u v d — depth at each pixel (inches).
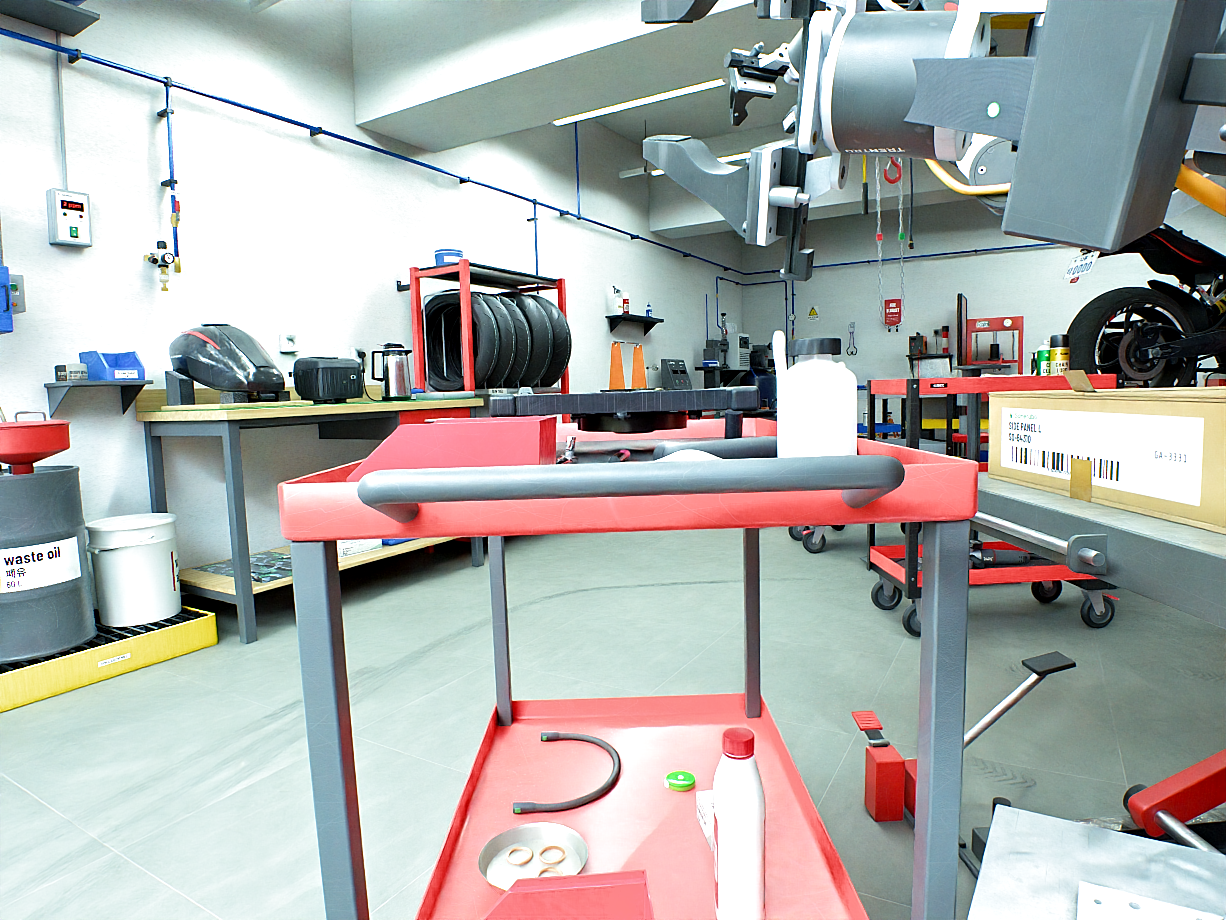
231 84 125.64
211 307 124.24
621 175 236.04
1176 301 130.12
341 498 21.34
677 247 284.50
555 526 21.47
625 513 21.45
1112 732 70.03
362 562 123.32
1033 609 109.50
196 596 122.79
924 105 10.59
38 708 82.64
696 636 103.60
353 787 23.20
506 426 23.15
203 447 123.68
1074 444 39.51
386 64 143.61
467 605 122.19
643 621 111.11
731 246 333.87
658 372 272.50
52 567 87.55
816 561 145.04
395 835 57.84
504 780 48.53
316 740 22.30
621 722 56.74
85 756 71.08
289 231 137.13
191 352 108.52
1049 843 25.44
